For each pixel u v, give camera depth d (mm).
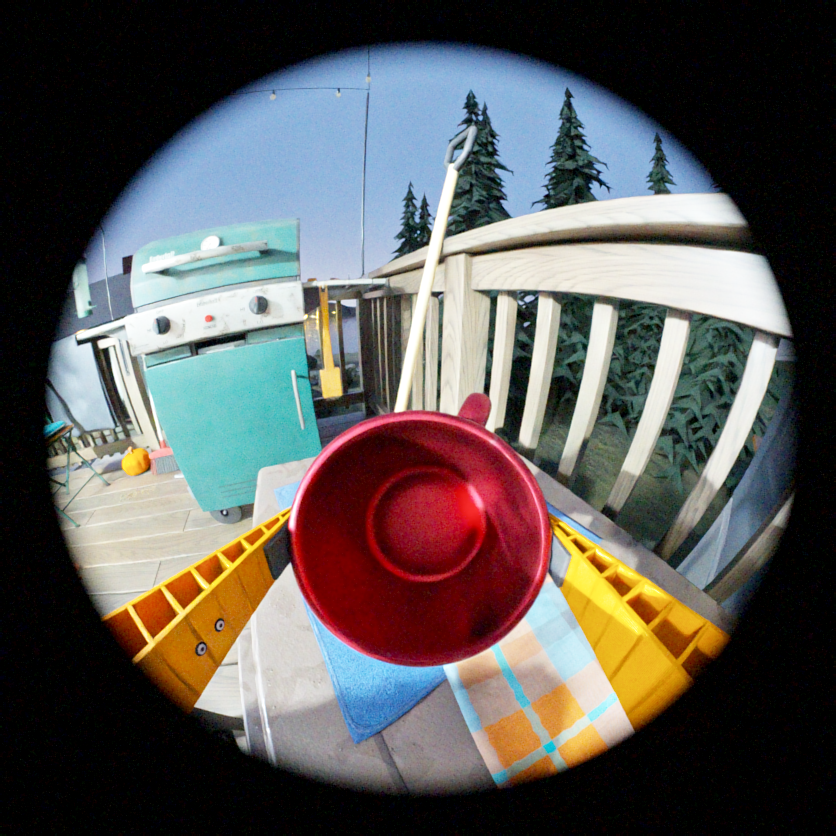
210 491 745
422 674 138
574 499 318
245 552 63
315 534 86
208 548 715
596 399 390
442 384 740
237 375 668
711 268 149
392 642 68
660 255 199
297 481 353
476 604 86
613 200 196
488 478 110
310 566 76
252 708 97
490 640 61
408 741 90
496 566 101
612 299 312
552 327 445
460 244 493
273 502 308
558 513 295
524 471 78
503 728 93
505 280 465
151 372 517
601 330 344
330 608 70
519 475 79
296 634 158
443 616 88
